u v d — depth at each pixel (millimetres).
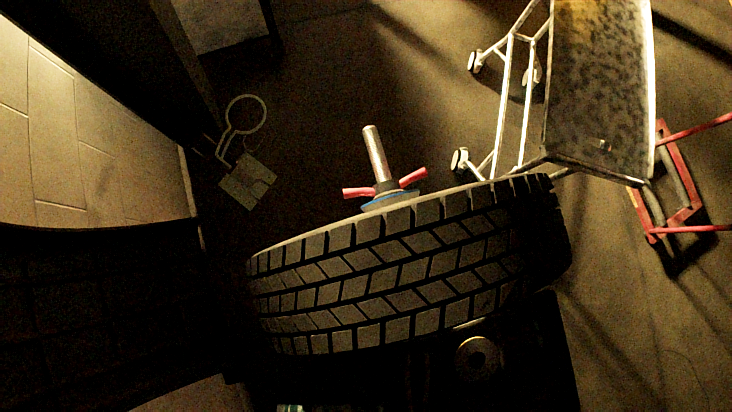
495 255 597
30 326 498
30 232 483
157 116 1463
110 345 640
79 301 611
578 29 931
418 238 574
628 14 951
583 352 1719
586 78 912
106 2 832
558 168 1828
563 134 887
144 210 1254
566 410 817
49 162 779
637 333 1743
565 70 911
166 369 719
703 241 1827
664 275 1789
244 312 1673
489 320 856
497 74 1874
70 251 620
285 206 1741
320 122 1797
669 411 1696
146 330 714
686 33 2006
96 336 620
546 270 623
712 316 1775
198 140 1739
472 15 1913
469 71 1868
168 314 761
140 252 754
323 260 606
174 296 781
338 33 1860
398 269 584
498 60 1885
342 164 1777
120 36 981
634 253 1795
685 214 1692
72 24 849
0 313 447
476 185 615
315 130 1791
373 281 579
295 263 649
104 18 883
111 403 587
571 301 1748
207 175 1741
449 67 1865
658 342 1742
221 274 1689
